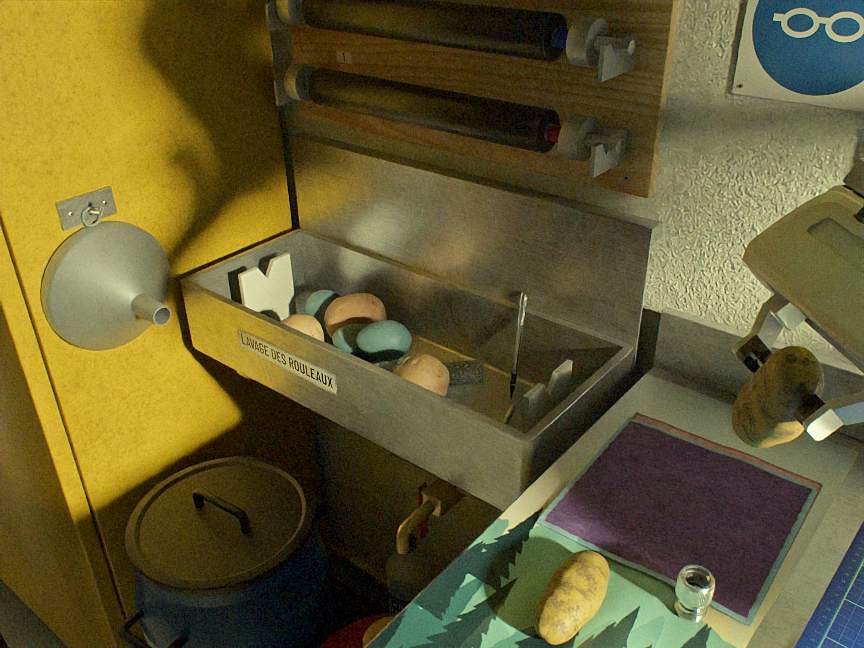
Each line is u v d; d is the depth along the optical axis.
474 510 1.421
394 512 1.592
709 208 0.910
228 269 1.255
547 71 0.951
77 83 1.021
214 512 1.220
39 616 1.682
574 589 0.657
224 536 1.176
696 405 0.933
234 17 1.171
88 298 1.068
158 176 1.154
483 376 1.163
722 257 0.924
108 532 1.285
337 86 1.087
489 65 1.000
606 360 1.040
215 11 1.143
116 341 1.144
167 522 1.203
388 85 1.042
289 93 1.156
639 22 0.856
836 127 0.791
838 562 0.724
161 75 1.109
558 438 0.908
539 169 1.015
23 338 1.074
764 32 0.795
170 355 1.271
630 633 0.656
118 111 1.076
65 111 1.020
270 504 1.232
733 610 0.675
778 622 0.669
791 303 0.502
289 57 1.254
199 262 1.259
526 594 0.698
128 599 1.364
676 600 0.677
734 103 0.845
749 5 0.793
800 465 0.838
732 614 0.672
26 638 1.750
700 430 0.892
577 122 0.884
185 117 1.159
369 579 1.670
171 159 1.162
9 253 1.035
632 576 0.710
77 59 1.012
